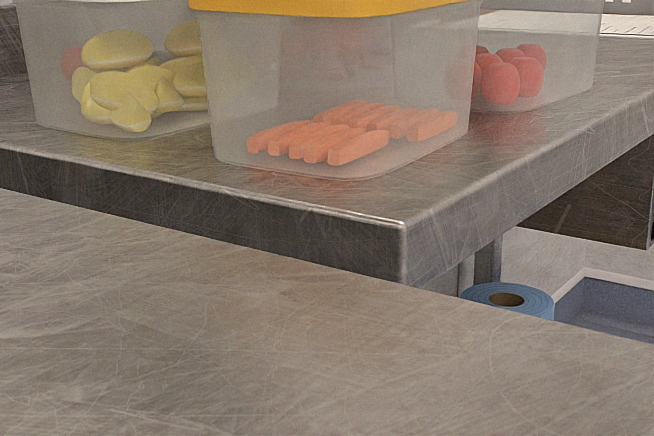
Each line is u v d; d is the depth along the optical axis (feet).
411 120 1.842
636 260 7.700
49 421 0.832
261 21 3.587
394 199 1.477
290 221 1.484
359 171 1.640
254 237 1.538
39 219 1.391
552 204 3.369
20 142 1.871
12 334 1.007
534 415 0.836
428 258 1.449
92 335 1.003
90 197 1.750
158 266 1.200
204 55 2.234
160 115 2.117
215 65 2.088
